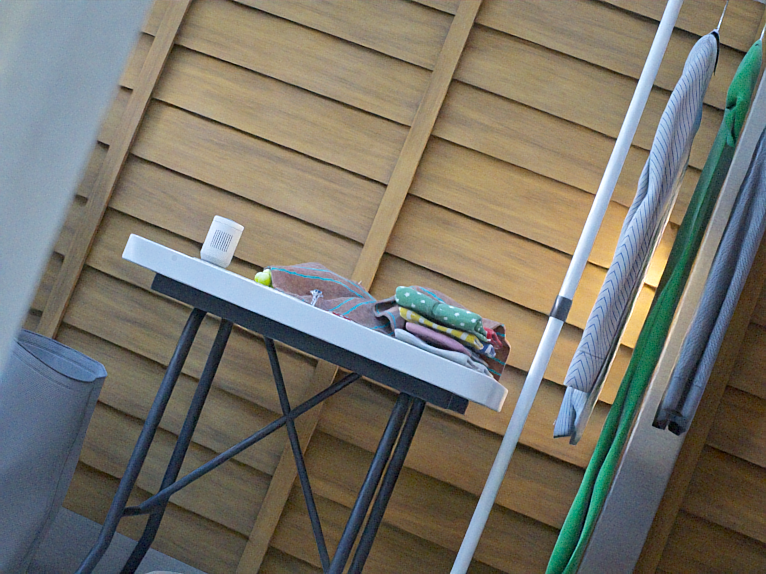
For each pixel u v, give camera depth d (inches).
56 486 98.65
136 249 92.13
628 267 84.94
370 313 100.49
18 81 7.28
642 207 85.04
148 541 103.24
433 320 92.46
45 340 106.64
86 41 9.21
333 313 94.11
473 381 87.73
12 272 9.41
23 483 95.63
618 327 86.30
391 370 90.84
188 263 91.41
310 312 89.78
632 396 85.38
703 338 84.71
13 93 7.28
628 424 85.12
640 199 86.00
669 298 85.83
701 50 86.70
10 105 7.30
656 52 95.53
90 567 92.91
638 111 95.28
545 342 94.29
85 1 8.97
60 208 9.79
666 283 86.39
